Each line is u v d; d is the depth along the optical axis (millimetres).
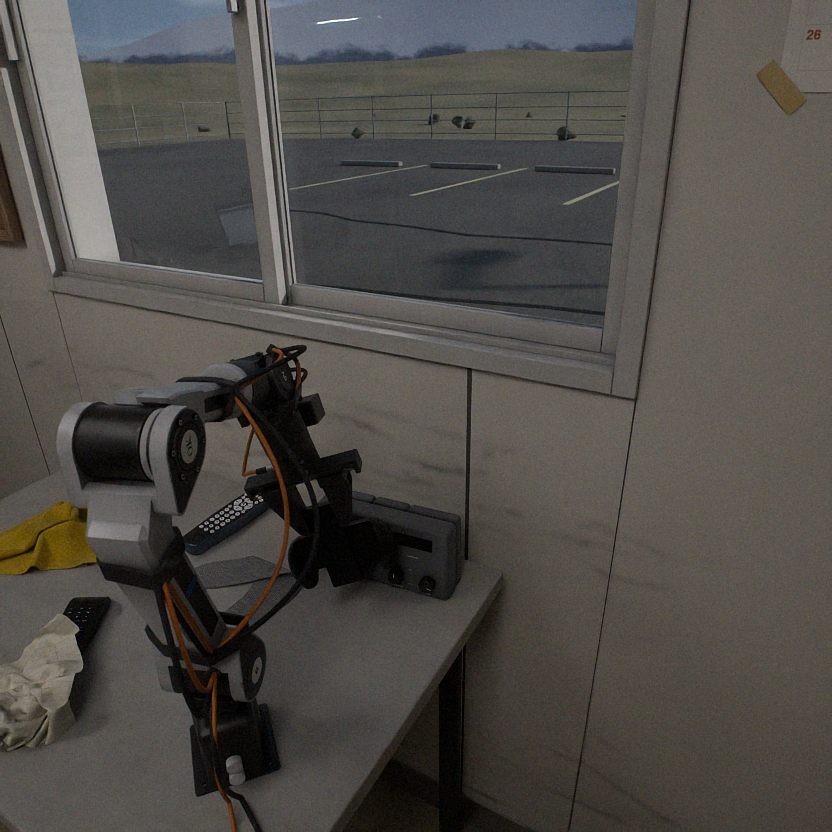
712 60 600
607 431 813
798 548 748
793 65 569
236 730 626
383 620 869
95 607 861
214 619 585
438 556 863
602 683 987
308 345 1011
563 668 1016
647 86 630
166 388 522
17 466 1741
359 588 927
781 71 575
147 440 458
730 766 927
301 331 994
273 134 945
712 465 761
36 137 1176
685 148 642
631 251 701
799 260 631
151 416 468
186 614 516
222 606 897
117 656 815
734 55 590
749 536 773
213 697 592
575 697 1029
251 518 1075
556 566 941
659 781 1011
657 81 623
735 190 635
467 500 976
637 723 984
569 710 1048
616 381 771
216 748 574
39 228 1233
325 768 672
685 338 718
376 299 972
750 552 780
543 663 1034
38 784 654
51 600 910
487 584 930
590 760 1070
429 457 979
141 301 1162
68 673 747
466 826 1323
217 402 582
